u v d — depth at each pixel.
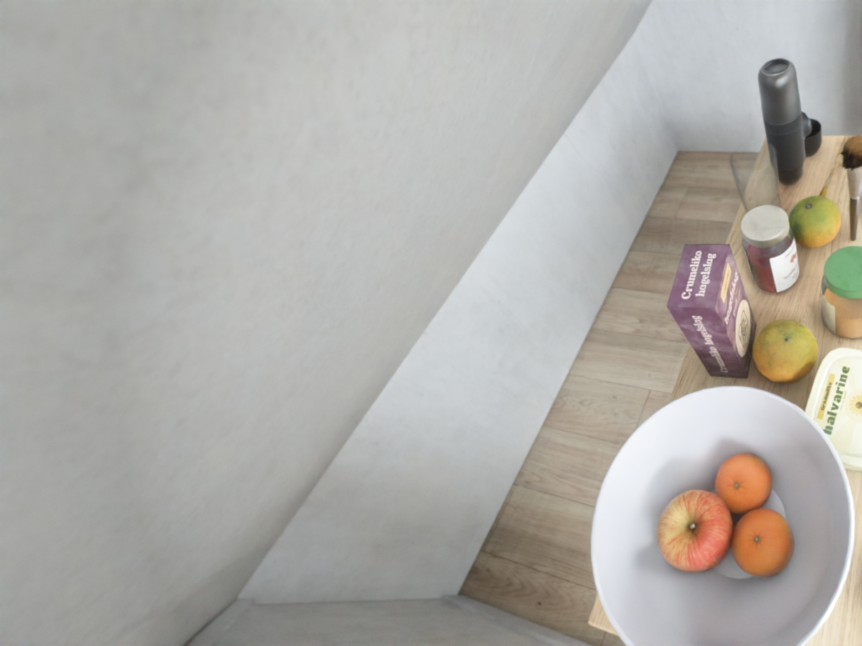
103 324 0.149
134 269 0.147
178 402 0.221
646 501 0.452
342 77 0.190
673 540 0.394
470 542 1.228
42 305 0.125
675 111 1.897
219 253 0.183
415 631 0.885
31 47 0.090
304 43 0.158
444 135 0.355
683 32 1.592
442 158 0.385
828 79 1.608
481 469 1.232
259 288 0.229
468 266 1.080
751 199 0.729
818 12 1.426
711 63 1.668
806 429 0.417
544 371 1.420
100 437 0.181
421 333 0.995
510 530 1.275
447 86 0.301
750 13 1.480
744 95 1.749
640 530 0.438
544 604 1.156
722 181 1.912
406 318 0.695
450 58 0.279
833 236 0.621
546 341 1.411
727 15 1.504
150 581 0.332
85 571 0.234
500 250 1.200
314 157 0.205
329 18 0.162
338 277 0.322
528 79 0.501
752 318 0.571
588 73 1.030
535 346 1.368
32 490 0.163
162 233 0.149
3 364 0.124
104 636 0.312
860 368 0.474
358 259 0.339
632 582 0.396
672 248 1.754
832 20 1.436
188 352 0.204
